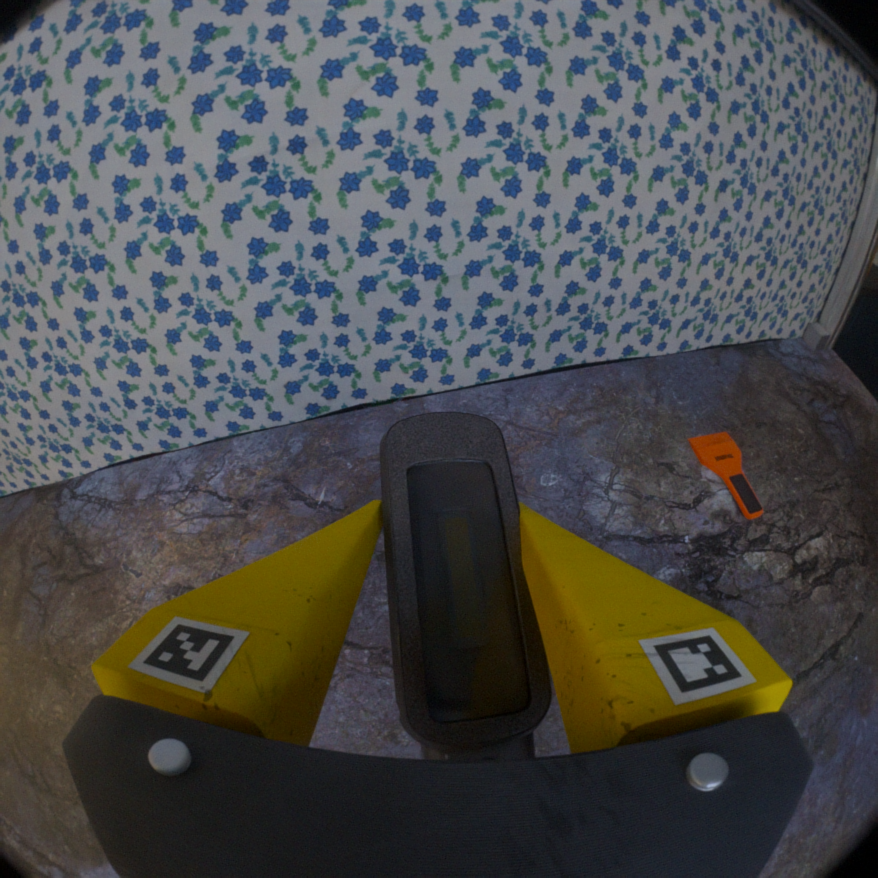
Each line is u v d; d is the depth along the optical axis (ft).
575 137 0.863
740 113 0.741
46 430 1.155
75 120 0.505
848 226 1.065
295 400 1.376
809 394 1.349
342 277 1.097
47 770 0.577
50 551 1.128
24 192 0.563
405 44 0.623
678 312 1.383
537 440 1.310
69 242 0.738
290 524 1.178
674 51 0.617
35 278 0.766
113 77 0.468
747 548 0.971
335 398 1.427
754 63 0.574
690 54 0.613
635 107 0.783
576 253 1.161
